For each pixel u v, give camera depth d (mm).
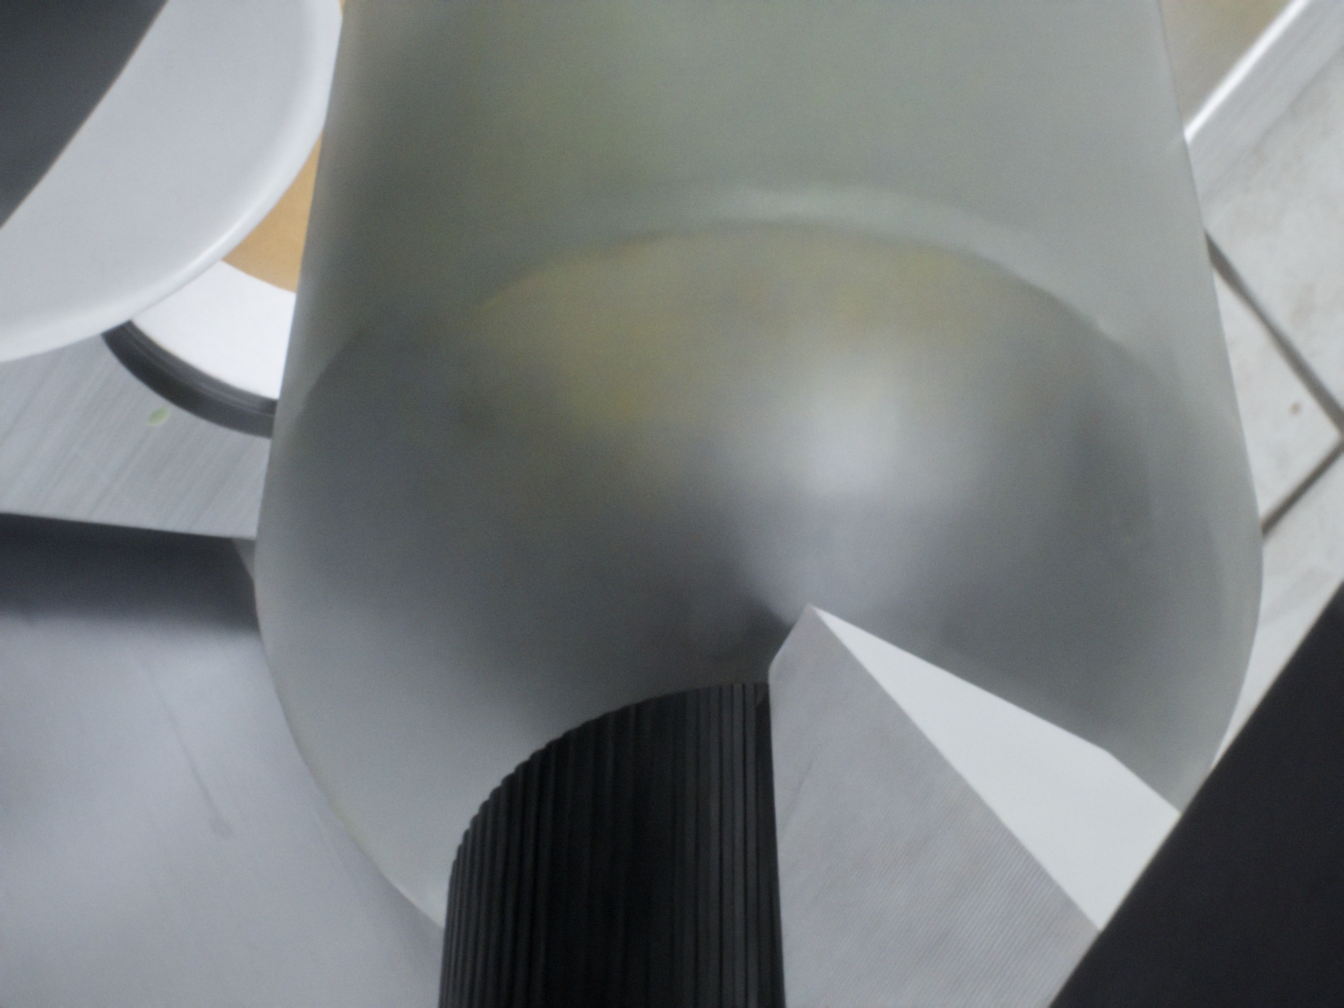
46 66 170
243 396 541
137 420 631
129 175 448
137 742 635
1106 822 109
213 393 542
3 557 652
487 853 134
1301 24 534
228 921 613
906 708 112
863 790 111
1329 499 545
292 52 427
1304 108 556
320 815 654
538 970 125
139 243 443
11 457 621
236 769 648
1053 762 119
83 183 450
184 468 649
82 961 581
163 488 651
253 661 678
